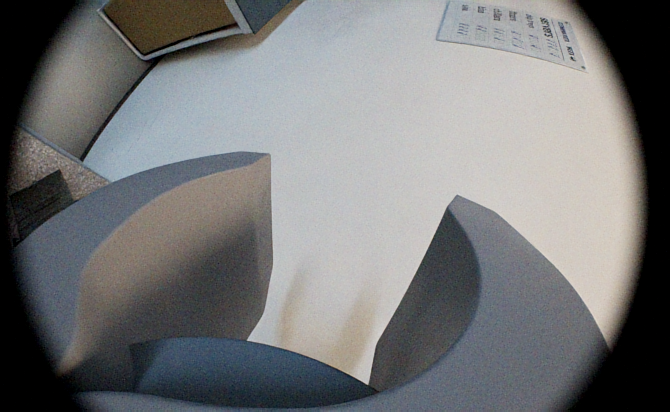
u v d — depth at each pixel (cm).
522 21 35.7
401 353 5.3
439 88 33.9
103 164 62.1
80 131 72.6
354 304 24.8
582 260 18.5
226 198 5.5
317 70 44.7
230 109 47.9
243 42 63.7
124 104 80.7
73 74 62.4
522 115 27.8
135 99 77.1
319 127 37.4
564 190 22.1
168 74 74.7
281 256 29.7
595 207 19.9
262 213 8.1
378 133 33.5
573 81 27.1
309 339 24.4
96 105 75.5
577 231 19.9
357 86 39.1
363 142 33.6
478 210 5.9
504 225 5.2
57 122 62.8
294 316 26.0
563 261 19.4
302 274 27.9
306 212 31.4
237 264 6.8
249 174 6.1
